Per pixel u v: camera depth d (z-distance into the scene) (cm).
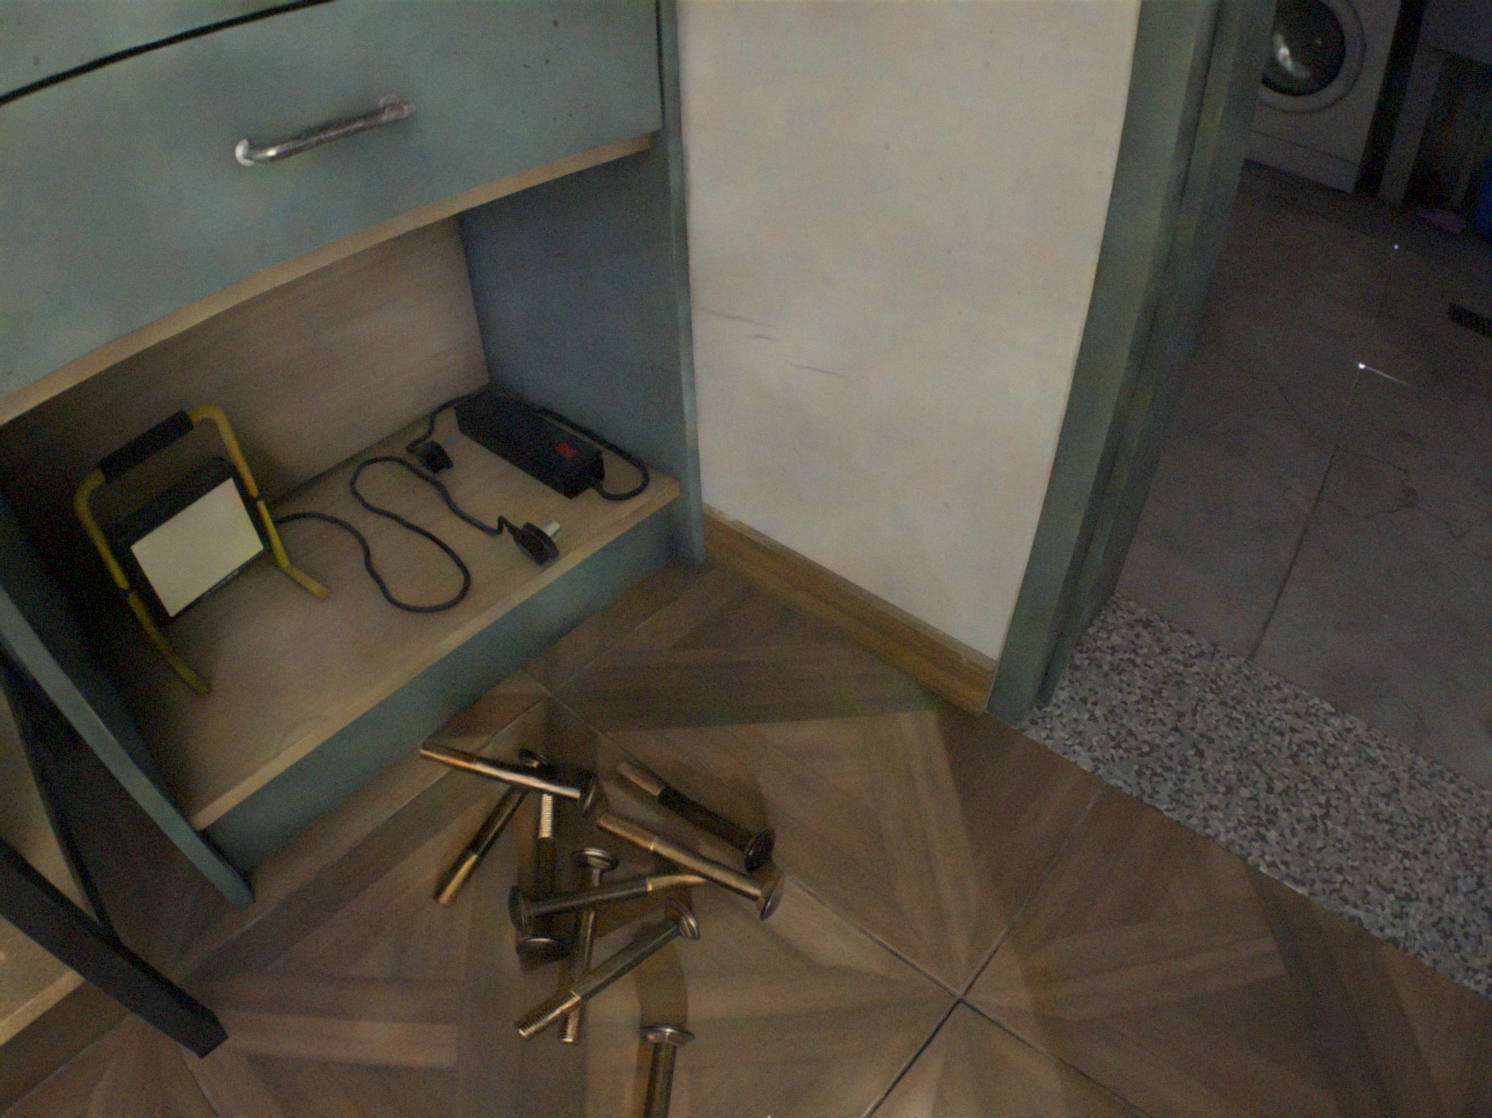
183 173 39.2
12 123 30.7
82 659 57.7
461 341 101.3
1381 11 187.1
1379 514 104.0
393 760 77.8
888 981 62.0
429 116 49.4
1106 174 47.4
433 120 49.7
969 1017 59.4
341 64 43.1
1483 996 54.1
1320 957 59.7
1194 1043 55.9
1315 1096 51.0
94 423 69.7
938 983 61.8
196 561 69.1
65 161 33.8
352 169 47.2
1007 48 46.8
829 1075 56.6
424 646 73.3
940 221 57.3
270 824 68.5
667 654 88.2
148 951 61.3
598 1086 56.0
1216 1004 58.0
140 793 52.9
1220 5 40.2
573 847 71.5
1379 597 91.7
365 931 64.7
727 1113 54.6
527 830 72.7
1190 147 46.1
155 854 68.7
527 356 98.1
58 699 45.3
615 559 91.3
